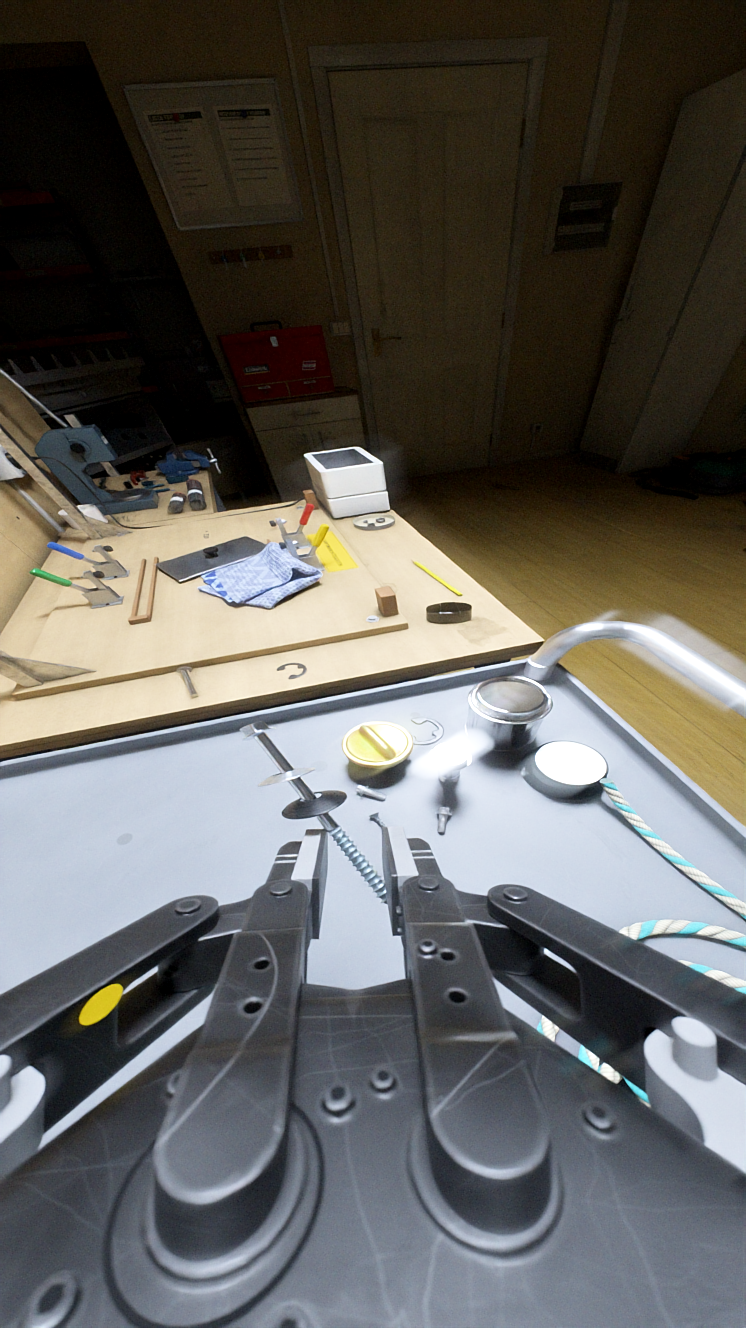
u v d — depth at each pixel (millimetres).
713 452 2454
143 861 300
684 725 1181
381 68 1590
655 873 266
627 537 2096
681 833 284
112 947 81
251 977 68
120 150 2301
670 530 2116
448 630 567
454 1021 59
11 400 1055
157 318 2921
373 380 2497
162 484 1220
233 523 902
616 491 2582
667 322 2125
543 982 89
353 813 315
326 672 520
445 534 2300
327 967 242
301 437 2420
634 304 2240
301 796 142
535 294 2304
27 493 937
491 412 2819
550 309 2380
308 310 2152
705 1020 63
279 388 2186
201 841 308
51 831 324
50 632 618
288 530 847
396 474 3061
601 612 1627
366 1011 66
